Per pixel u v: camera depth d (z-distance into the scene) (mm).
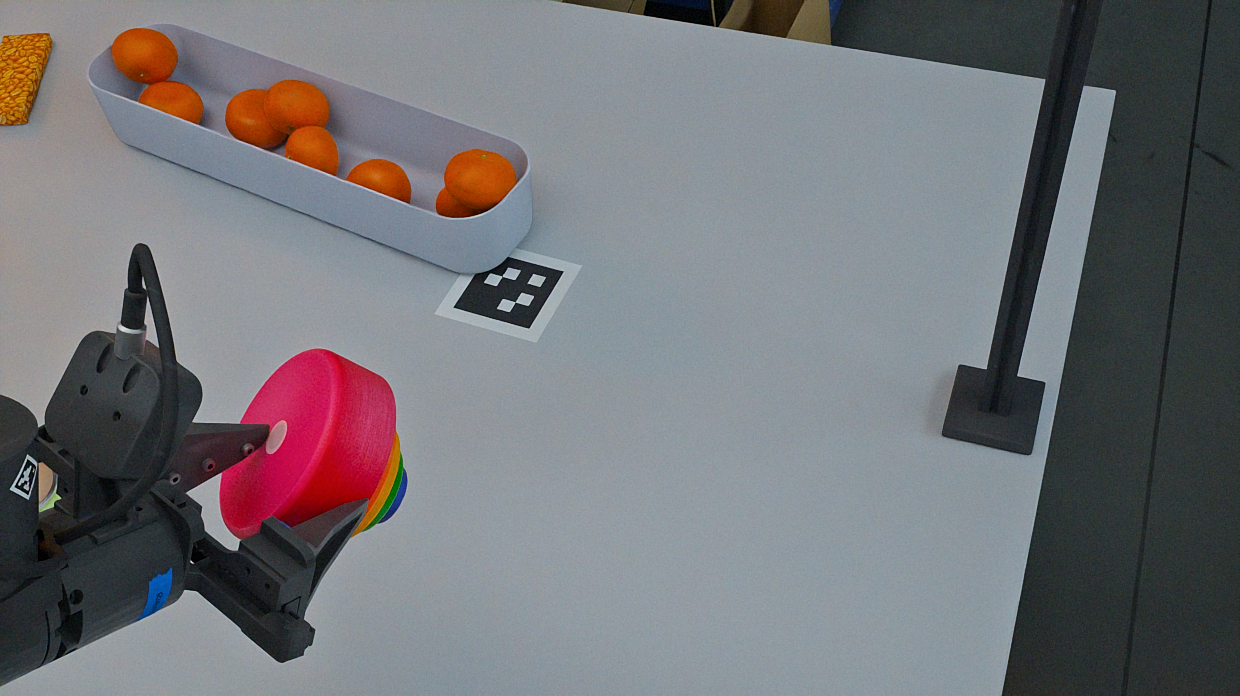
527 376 1066
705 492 989
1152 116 2461
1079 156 1191
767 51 1306
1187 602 1844
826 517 970
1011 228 1141
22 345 1114
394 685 904
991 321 1077
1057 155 832
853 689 886
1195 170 2368
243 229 1188
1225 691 1761
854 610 922
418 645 922
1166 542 1904
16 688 918
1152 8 2658
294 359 735
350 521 681
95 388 567
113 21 1390
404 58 1328
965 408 1009
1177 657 1794
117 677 919
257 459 717
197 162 1213
